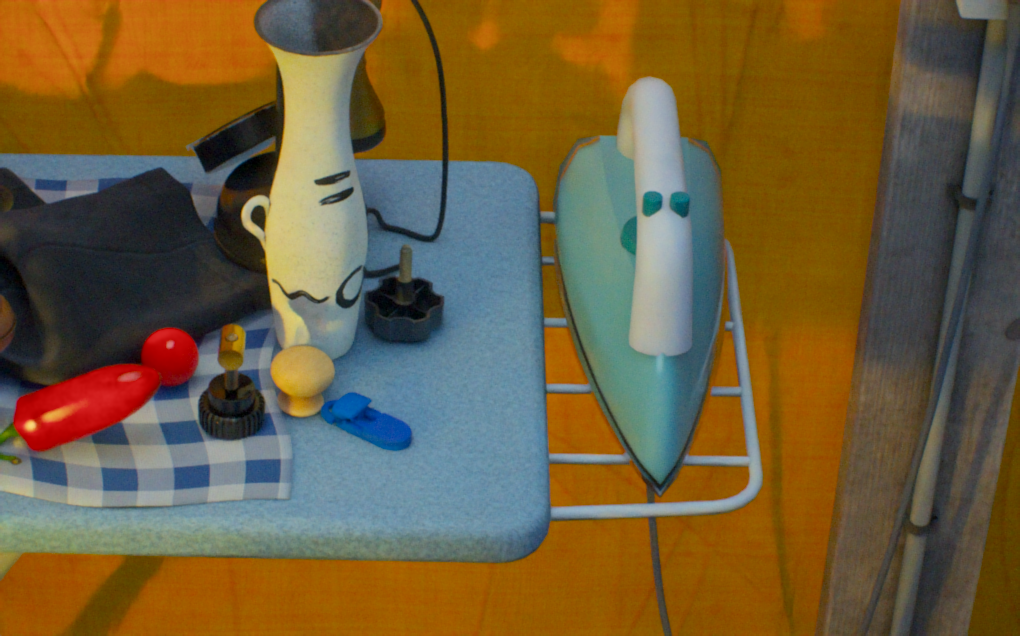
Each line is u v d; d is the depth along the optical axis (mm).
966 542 2042
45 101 1900
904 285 1892
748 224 1979
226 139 1671
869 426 1971
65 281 1600
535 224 1746
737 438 2101
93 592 2189
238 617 2204
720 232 1688
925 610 2085
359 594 2194
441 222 1710
